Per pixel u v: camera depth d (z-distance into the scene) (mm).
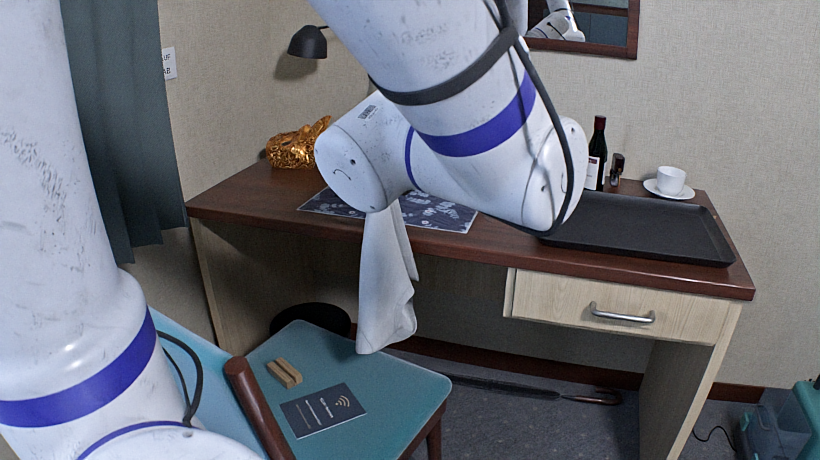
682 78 1168
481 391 1647
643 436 1353
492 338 1705
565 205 386
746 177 1205
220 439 287
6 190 218
